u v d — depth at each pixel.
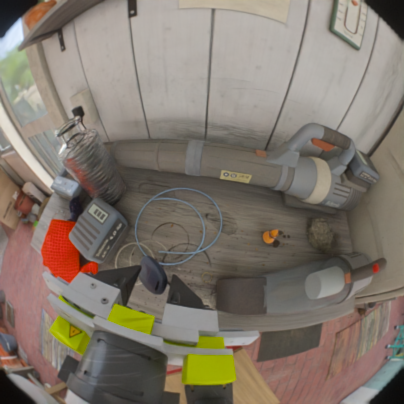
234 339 0.087
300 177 0.266
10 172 1.005
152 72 0.254
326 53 0.119
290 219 0.329
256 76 0.233
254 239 0.303
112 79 0.262
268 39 0.149
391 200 0.168
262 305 0.170
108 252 0.245
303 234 0.308
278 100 0.267
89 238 0.210
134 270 0.142
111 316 0.063
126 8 0.089
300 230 0.314
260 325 0.210
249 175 0.286
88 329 0.059
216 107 0.324
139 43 0.183
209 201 0.347
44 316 0.573
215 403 0.134
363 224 0.275
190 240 0.299
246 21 0.125
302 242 0.298
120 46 0.181
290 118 0.296
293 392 0.347
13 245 0.838
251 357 0.644
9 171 0.981
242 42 0.171
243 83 0.255
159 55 0.215
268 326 0.208
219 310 0.214
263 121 0.328
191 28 0.156
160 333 0.072
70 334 0.052
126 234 0.293
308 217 0.332
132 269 0.142
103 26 0.116
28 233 0.977
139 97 0.318
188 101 0.320
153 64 0.235
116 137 0.450
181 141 0.296
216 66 0.232
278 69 0.202
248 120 0.337
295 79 0.207
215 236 0.305
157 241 0.295
